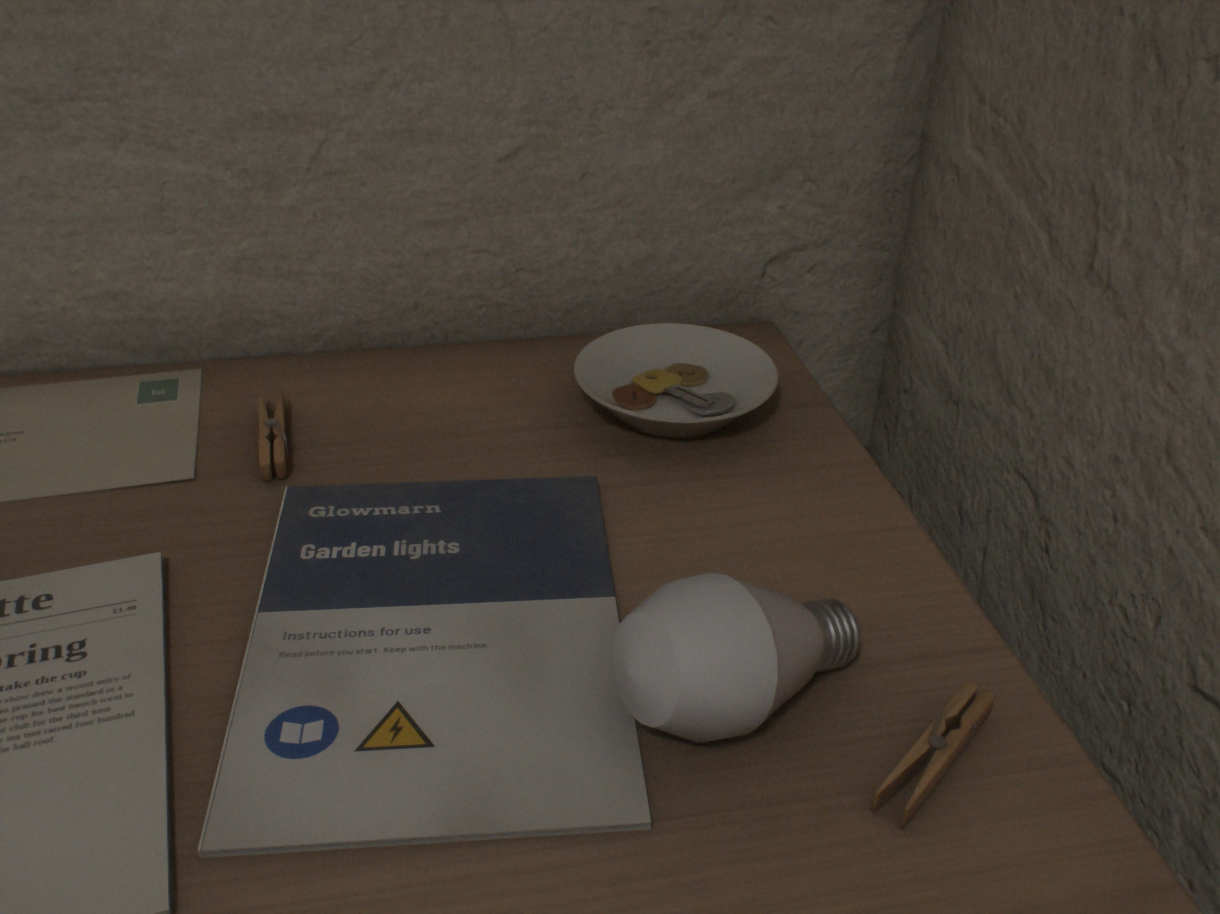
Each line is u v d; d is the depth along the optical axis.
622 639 0.409
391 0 0.582
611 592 0.489
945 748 0.409
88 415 0.605
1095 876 0.378
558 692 0.438
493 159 0.636
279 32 0.579
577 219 0.665
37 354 0.643
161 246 0.625
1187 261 0.467
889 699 0.444
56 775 0.396
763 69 0.640
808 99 0.654
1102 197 0.517
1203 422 0.466
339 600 0.480
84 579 0.483
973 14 0.611
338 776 0.401
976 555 0.660
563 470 0.573
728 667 0.389
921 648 0.469
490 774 0.404
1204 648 0.478
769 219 0.689
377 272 0.657
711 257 0.695
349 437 0.594
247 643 0.462
